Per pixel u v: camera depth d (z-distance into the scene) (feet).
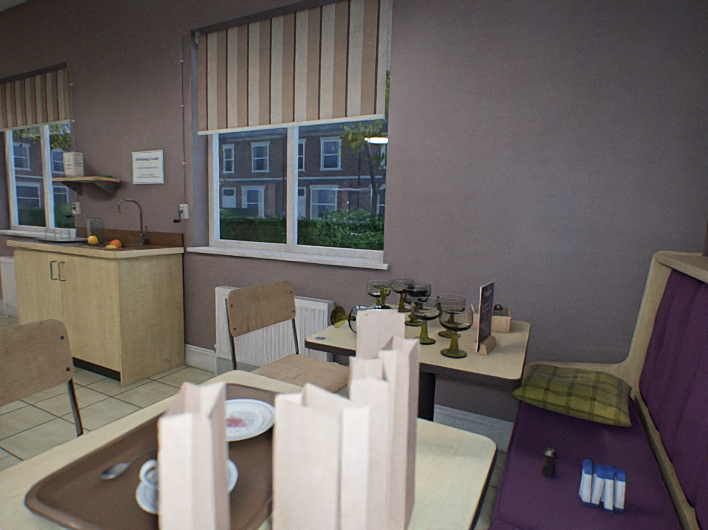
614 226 5.830
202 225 9.955
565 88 5.945
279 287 6.649
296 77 8.140
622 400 4.827
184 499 1.178
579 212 6.014
